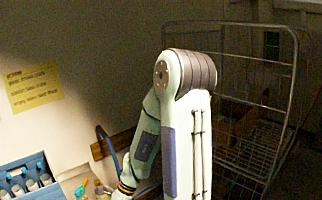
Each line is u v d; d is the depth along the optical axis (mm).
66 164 1051
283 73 2834
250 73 1513
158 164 1597
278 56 2689
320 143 2158
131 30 1139
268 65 2825
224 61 1871
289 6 2376
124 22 1093
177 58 331
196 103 332
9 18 666
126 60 1171
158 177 1642
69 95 986
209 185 336
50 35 836
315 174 1830
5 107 754
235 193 1686
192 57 339
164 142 353
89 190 974
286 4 2403
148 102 427
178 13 1346
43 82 870
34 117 874
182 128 330
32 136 882
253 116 1346
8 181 752
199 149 328
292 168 2053
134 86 1257
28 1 705
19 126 823
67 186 990
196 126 320
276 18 2629
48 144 954
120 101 1214
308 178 1809
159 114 418
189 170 322
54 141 976
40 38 806
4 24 657
